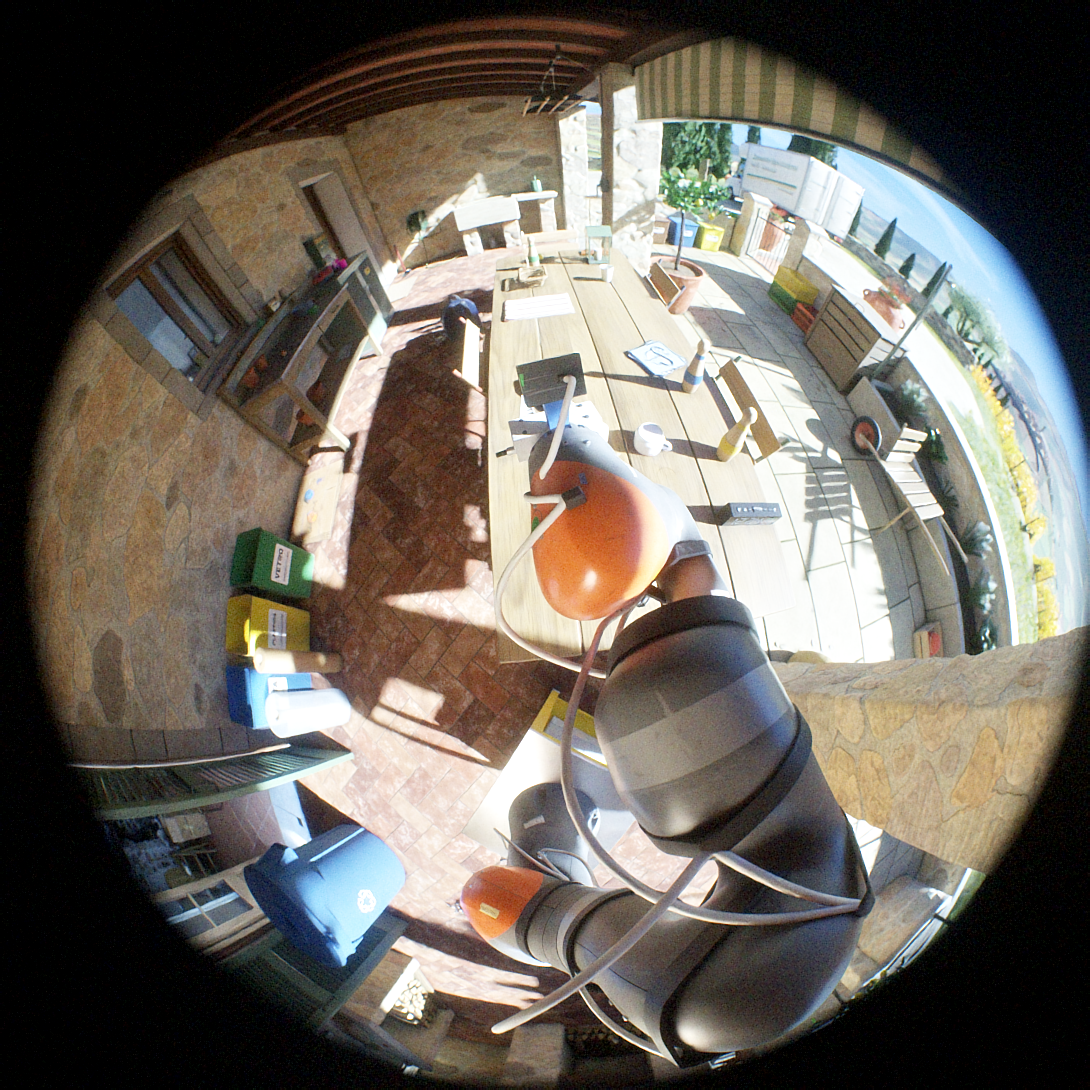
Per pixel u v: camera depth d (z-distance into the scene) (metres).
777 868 0.092
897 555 1.399
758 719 0.122
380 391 2.126
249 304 0.950
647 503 0.243
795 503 1.584
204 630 0.888
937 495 1.159
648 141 0.672
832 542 1.487
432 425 1.928
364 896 0.643
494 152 1.631
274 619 1.244
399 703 1.395
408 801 1.214
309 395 1.661
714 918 0.062
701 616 0.171
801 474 1.643
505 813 0.600
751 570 0.743
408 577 1.606
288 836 1.026
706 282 2.466
